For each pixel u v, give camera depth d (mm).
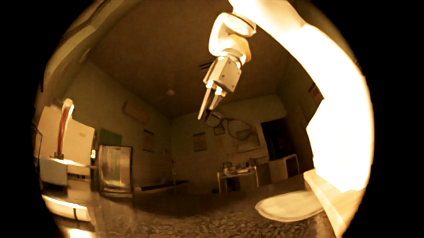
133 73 1878
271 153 5520
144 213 111
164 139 3584
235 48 217
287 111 2758
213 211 120
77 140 386
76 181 210
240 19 171
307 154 1803
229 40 223
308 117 1739
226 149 3192
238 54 221
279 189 138
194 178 3242
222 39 228
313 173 102
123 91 2101
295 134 2330
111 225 55
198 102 3419
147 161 2582
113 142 1498
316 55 53
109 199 141
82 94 1022
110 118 1707
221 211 116
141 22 891
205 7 858
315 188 62
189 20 1077
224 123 3448
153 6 682
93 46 666
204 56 1857
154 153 2936
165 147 3540
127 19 724
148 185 1835
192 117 3908
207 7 859
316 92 1228
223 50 229
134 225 71
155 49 1502
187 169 3402
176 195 247
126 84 2103
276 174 1543
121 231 52
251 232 55
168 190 3064
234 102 3543
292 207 65
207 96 246
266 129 5439
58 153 144
